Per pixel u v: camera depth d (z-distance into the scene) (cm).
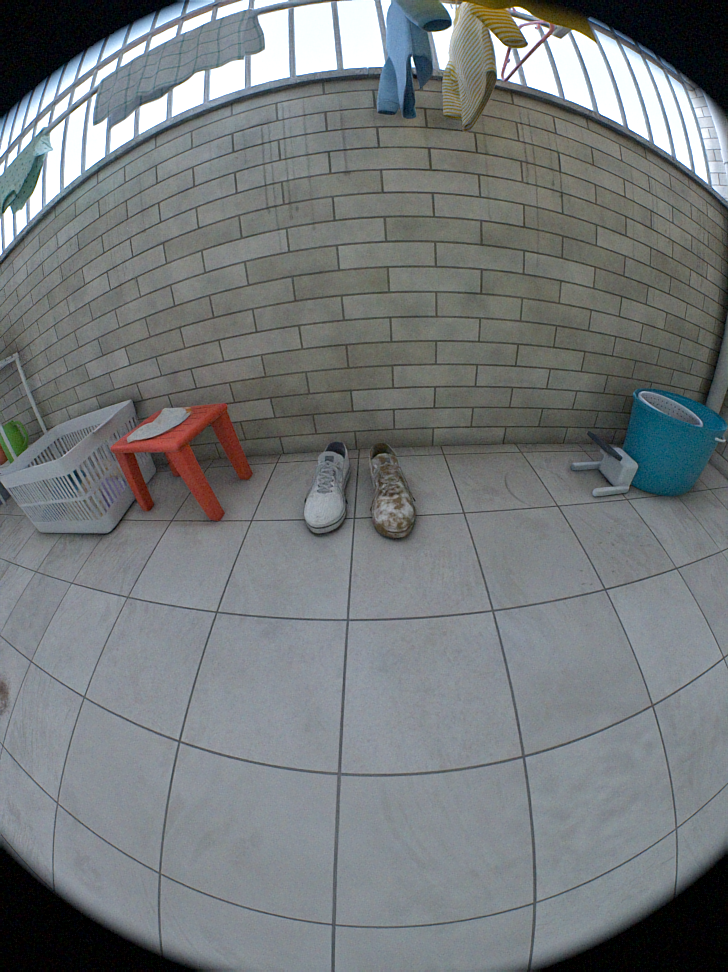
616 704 27.5
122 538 64.5
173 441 55.8
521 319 65.0
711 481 63.3
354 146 40.0
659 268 46.7
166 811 18.6
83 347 65.3
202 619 47.1
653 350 63.4
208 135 33.2
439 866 15.1
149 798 19.4
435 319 67.0
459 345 70.8
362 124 35.8
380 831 20.3
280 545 61.6
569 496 66.6
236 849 16.3
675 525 52.6
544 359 71.1
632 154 25.4
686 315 52.8
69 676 32.2
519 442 87.9
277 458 90.2
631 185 33.0
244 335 69.4
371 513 67.9
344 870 15.4
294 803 23.5
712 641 27.3
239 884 11.4
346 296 64.1
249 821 20.4
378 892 12.4
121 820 14.2
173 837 15.2
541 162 37.2
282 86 25.5
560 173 38.0
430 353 72.6
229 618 47.5
